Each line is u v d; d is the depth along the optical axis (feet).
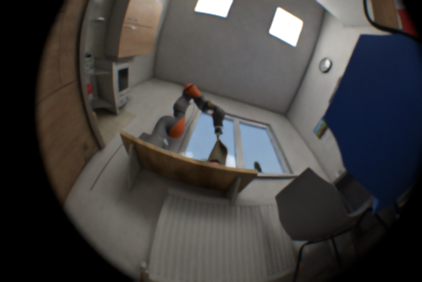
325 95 4.724
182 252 0.578
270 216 1.540
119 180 1.244
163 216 1.030
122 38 2.040
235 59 6.359
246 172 1.815
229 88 7.147
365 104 0.451
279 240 1.006
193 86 3.445
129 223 0.650
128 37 2.292
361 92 0.492
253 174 1.857
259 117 6.396
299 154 4.292
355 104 0.542
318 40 5.484
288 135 5.564
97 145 1.338
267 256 0.691
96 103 1.980
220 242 0.927
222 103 6.451
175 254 0.497
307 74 6.477
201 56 6.188
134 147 1.542
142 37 3.023
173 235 0.801
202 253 0.666
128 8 1.565
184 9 4.750
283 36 5.589
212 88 7.105
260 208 1.700
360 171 0.367
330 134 3.898
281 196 1.486
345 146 0.575
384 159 0.199
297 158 4.008
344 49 3.449
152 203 1.297
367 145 0.377
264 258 0.652
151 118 3.381
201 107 3.578
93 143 1.197
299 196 1.146
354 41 2.712
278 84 7.104
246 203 1.762
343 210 0.481
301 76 6.855
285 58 6.336
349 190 1.865
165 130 2.534
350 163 0.480
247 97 7.456
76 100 0.677
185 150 3.051
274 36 5.732
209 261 0.548
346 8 1.882
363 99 0.472
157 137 2.026
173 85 6.452
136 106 3.517
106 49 1.960
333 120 0.747
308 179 1.162
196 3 4.647
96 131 1.280
